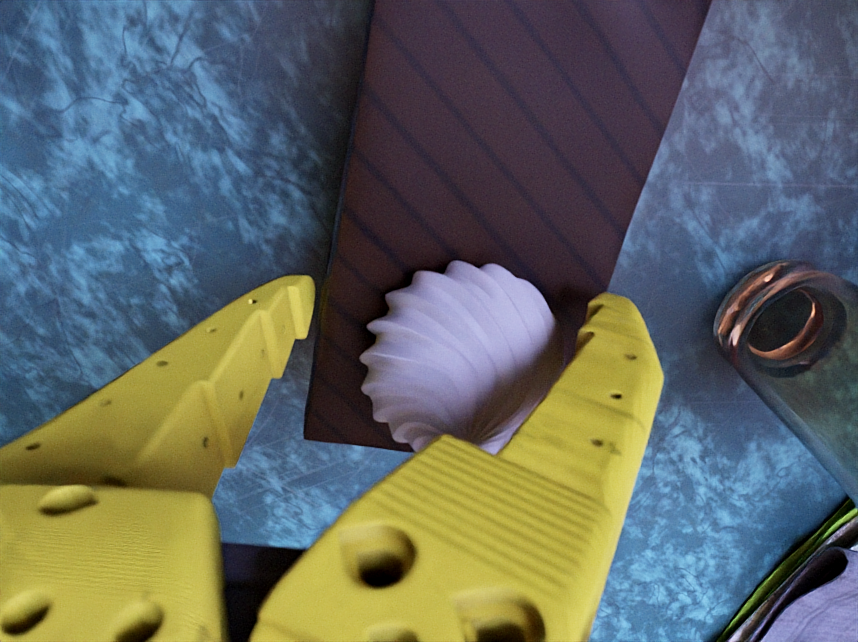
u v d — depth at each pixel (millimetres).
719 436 188
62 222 143
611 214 110
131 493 52
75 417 78
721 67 140
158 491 52
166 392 83
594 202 109
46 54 128
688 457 191
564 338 121
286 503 186
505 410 100
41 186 139
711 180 152
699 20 97
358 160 102
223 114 136
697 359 175
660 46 98
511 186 106
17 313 152
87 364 160
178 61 130
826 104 146
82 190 140
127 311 154
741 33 137
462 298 100
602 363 87
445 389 98
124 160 138
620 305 102
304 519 189
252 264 152
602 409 78
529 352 100
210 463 89
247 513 186
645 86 101
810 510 206
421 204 106
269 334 104
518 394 101
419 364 98
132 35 127
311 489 184
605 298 105
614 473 69
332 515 189
